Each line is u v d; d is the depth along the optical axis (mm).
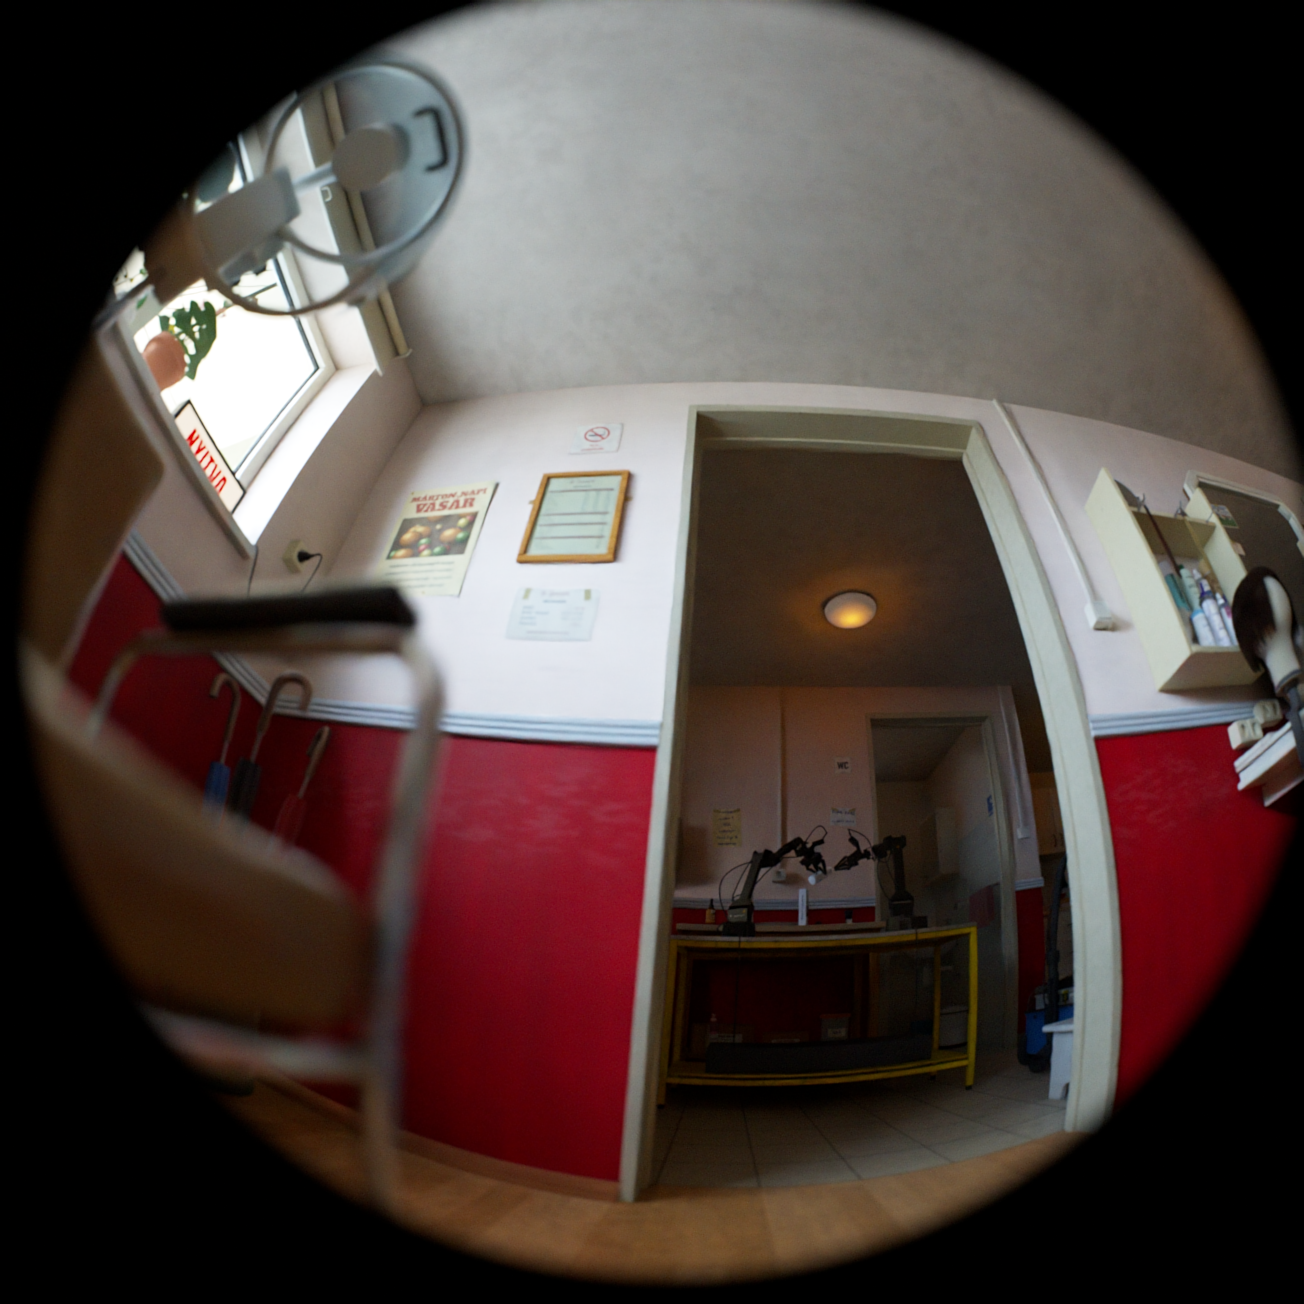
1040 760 4249
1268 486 1545
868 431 1786
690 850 2953
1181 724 1030
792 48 911
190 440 971
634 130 1181
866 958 2521
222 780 954
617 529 1498
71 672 621
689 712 3421
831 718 3322
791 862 2867
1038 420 1734
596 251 1522
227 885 131
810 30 849
